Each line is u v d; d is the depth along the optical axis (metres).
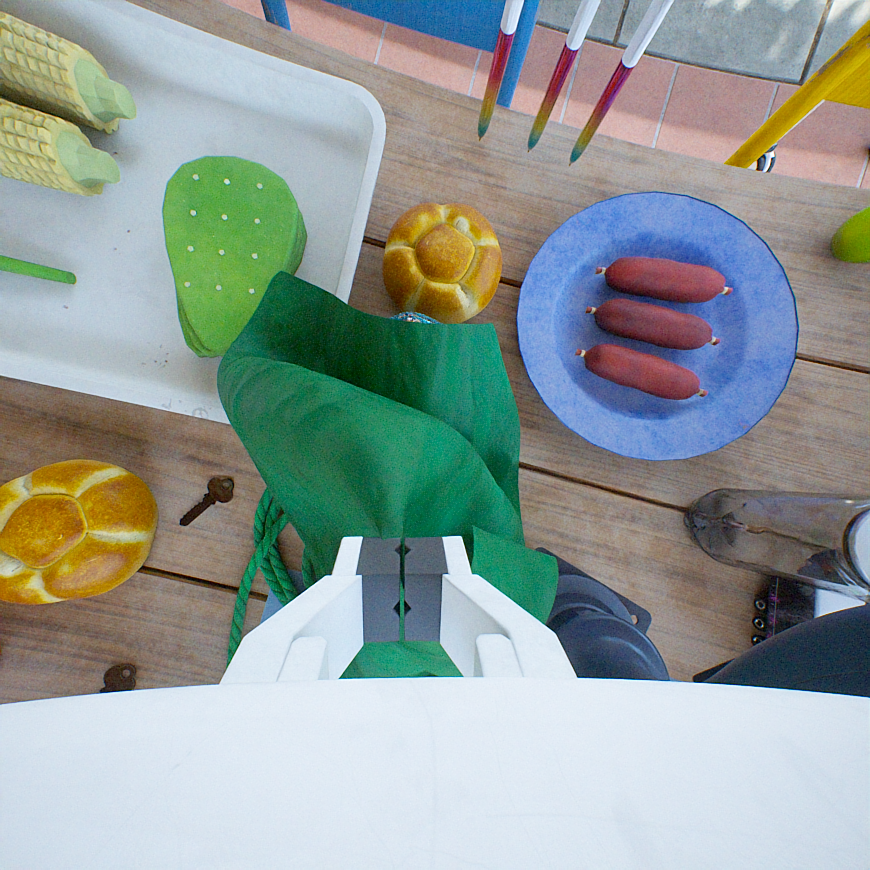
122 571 0.294
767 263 0.359
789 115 0.596
